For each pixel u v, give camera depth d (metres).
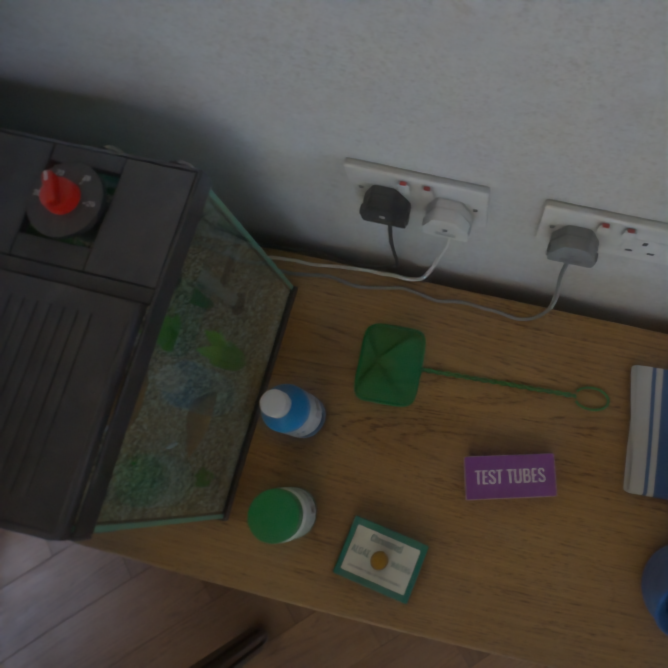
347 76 0.516
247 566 0.808
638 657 0.780
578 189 0.609
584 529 0.822
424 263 0.923
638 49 0.413
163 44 0.530
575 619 0.793
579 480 0.838
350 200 0.760
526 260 0.819
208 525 0.821
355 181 0.681
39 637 1.468
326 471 0.840
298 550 0.814
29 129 0.773
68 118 0.715
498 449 0.848
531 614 0.794
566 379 0.874
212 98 0.600
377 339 0.865
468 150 0.585
